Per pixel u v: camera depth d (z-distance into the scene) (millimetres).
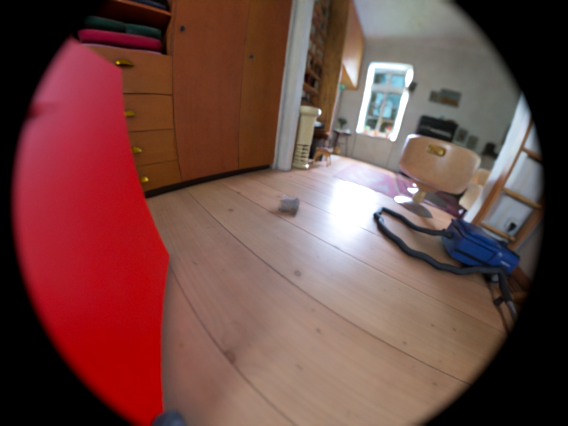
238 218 706
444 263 453
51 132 59
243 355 229
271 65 977
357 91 3316
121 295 147
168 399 118
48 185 62
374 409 123
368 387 164
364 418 112
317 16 1414
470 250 421
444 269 440
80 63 69
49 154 61
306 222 744
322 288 411
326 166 2162
